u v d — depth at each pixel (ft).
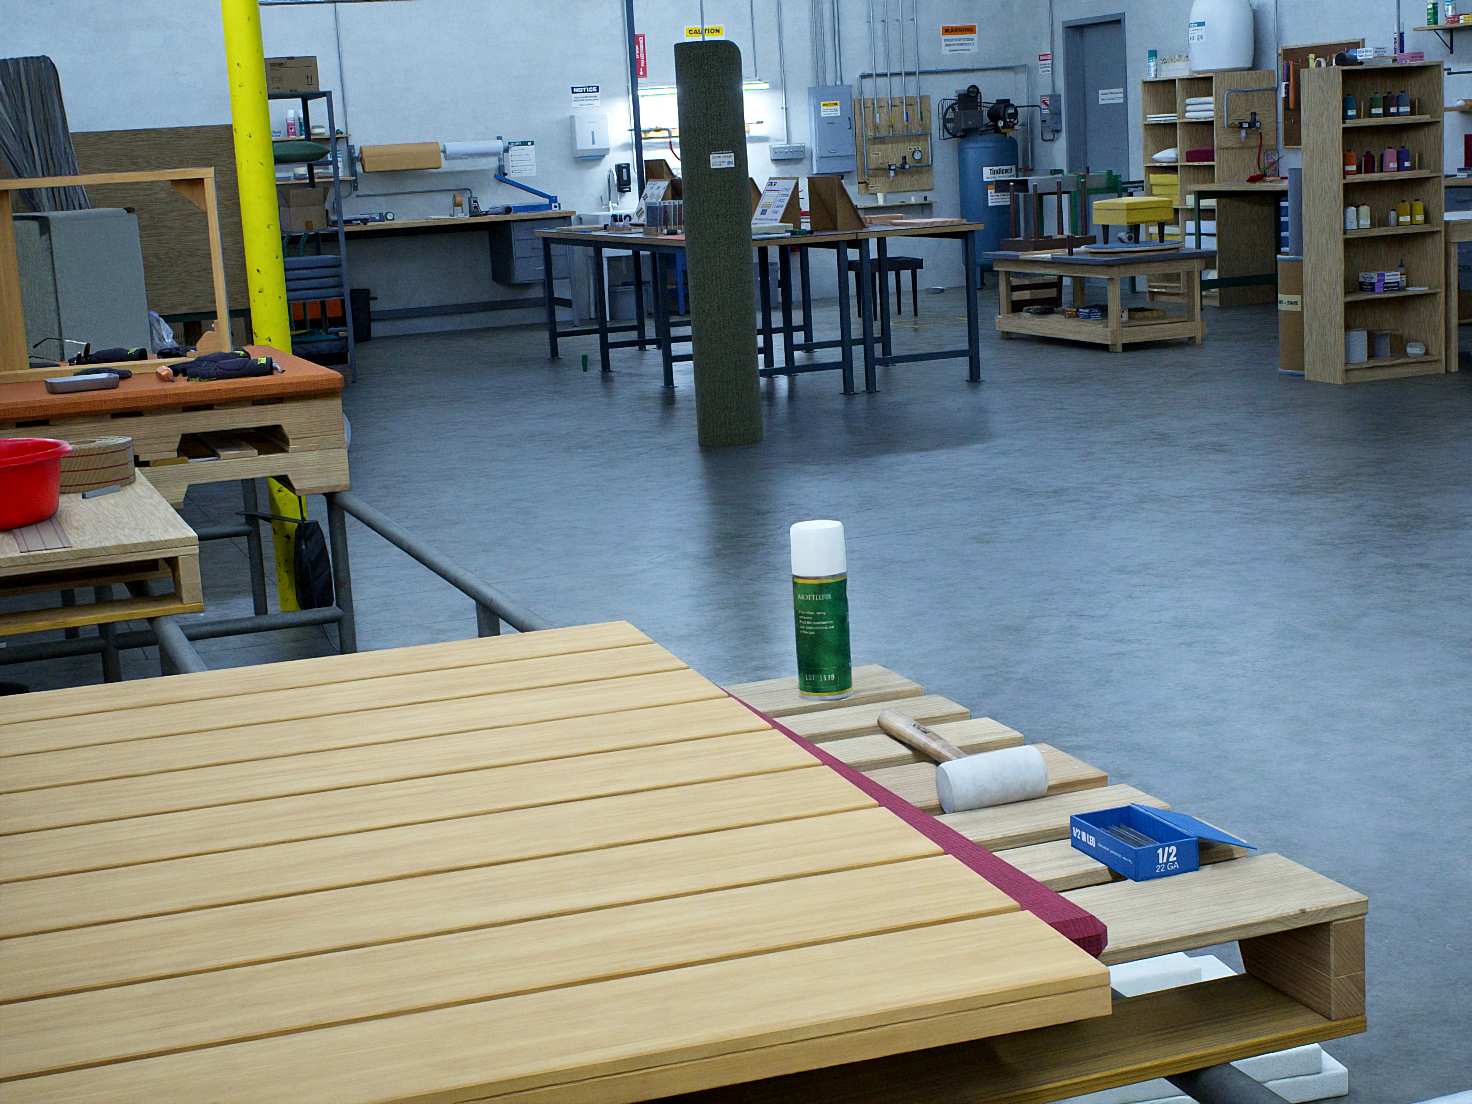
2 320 18.631
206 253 39.583
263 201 22.619
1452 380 36.656
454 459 34.332
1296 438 31.284
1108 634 20.099
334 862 6.314
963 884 5.816
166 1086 4.833
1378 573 22.007
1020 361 43.560
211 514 30.284
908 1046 5.051
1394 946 12.277
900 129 63.593
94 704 8.383
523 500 29.874
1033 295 56.304
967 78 64.142
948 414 36.173
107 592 17.743
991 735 8.121
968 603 21.757
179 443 19.007
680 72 33.166
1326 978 6.265
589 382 44.462
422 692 8.263
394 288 59.316
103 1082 4.874
